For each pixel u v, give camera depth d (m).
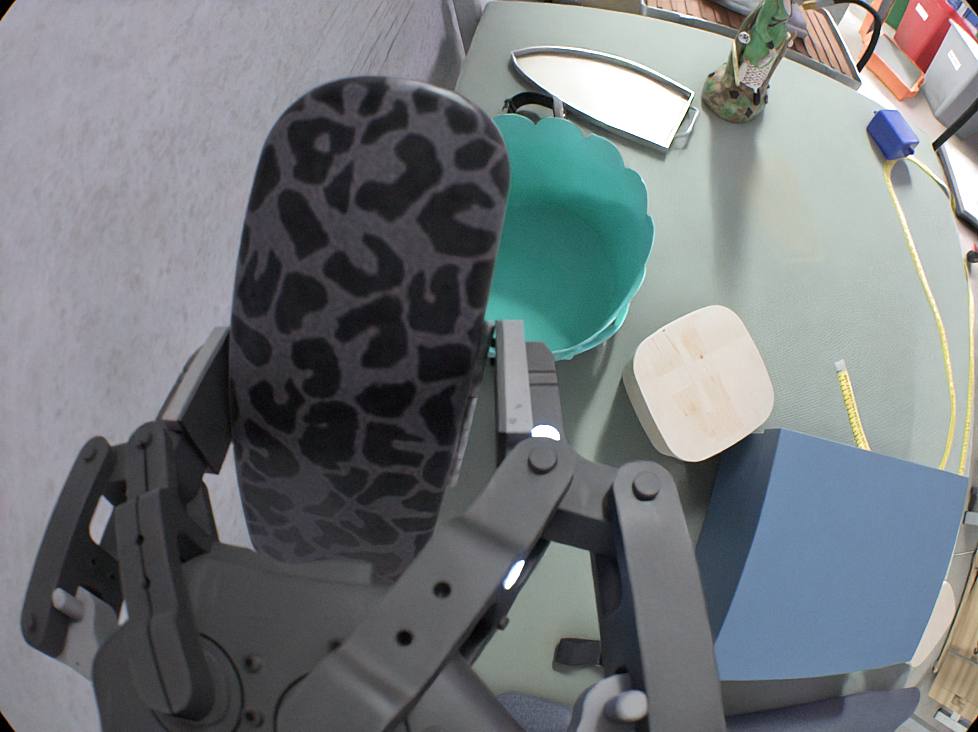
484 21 0.483
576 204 0.402
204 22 0.155
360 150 0.083
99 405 0.162
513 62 0.462
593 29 0.463
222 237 0.243
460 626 0.052
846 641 0.225
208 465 0.096
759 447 0.296
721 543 0.310
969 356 0.334
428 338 0.095
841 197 0.392
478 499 0.073
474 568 0.059
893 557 0.231
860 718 0.251
